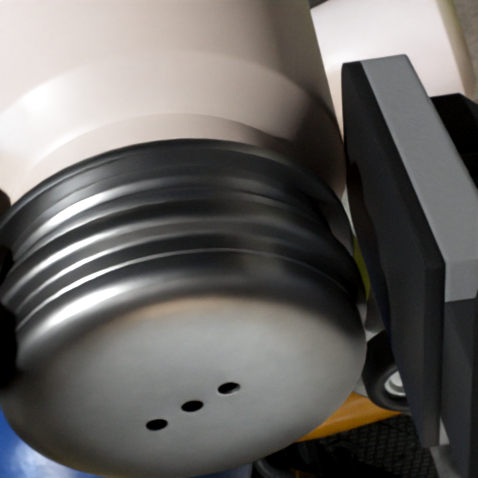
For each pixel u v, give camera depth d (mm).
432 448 594
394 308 87
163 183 84
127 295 76
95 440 90
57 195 85
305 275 81
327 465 2595
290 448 2428
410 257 75
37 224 87
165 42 90
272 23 100
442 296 71
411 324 79
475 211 74
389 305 90
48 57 92
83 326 77
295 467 2389
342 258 87
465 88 313
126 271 77
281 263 80
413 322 78
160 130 89
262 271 79
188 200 80
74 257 80
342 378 91
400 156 81
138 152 83
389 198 81
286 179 89
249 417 92
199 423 91
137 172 85
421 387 78
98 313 77
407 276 77
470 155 87
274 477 2111
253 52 94
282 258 81
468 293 71
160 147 84
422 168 79
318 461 2393
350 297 87
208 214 79
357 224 105
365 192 95
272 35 99
